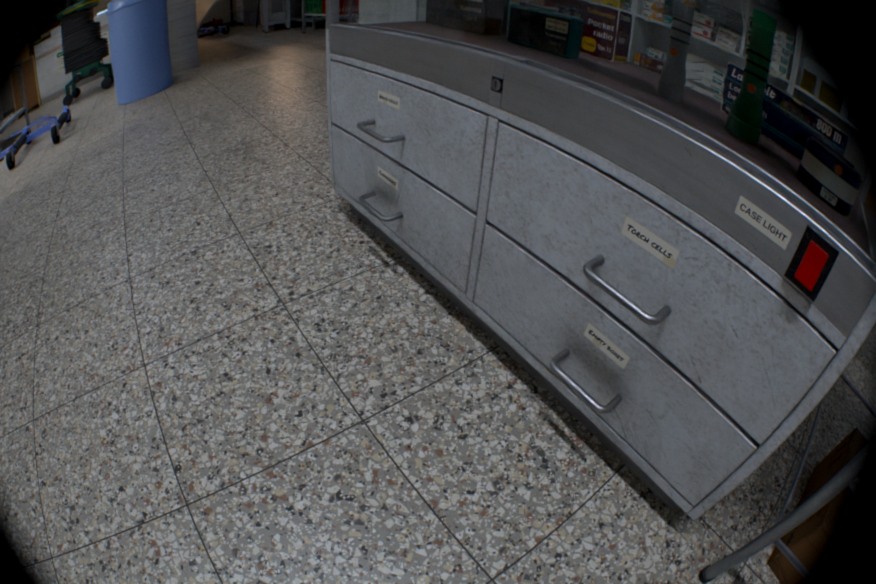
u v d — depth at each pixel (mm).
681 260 368
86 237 987
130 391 635
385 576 466
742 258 306
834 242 214
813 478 483
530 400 677
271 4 4246
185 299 813
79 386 624
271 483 551
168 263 899
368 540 502
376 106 715
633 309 398
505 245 588
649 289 415
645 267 410
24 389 590
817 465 509
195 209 1075
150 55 2058
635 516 520
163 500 503
